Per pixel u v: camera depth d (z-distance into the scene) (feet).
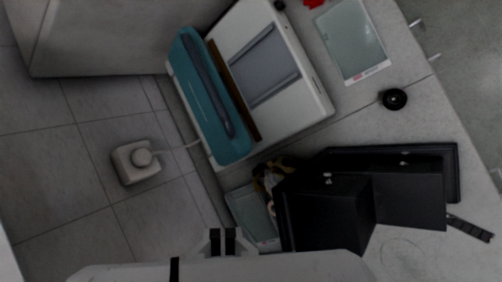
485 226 1.433
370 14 1.542
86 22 1.501
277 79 1.729
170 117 2.543
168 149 2.138
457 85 3.674
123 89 2.301
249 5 1.734
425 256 1.650
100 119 2.052
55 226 1.591
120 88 2.284
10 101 1.675
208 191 2.479
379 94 1.609
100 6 1.441
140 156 1.914
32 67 1.659
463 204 1.474
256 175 2.068
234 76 1.926
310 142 1.948
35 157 1.656
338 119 1.791
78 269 1.586
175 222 2.155
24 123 1.684
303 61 1.681
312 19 1.745
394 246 1.751
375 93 1.621
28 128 1.690
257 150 1.961
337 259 0.608
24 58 1.708
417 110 1.510
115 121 2.134
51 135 1.769
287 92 1.713
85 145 1.899
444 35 3.636
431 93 1.453
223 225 2.460
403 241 1.710
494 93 3.456
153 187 2.141
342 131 1.792
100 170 1.905
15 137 1.621
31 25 1.522
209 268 0.574
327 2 1.666
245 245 0.686
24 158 1.613
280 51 1.673
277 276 0.558
